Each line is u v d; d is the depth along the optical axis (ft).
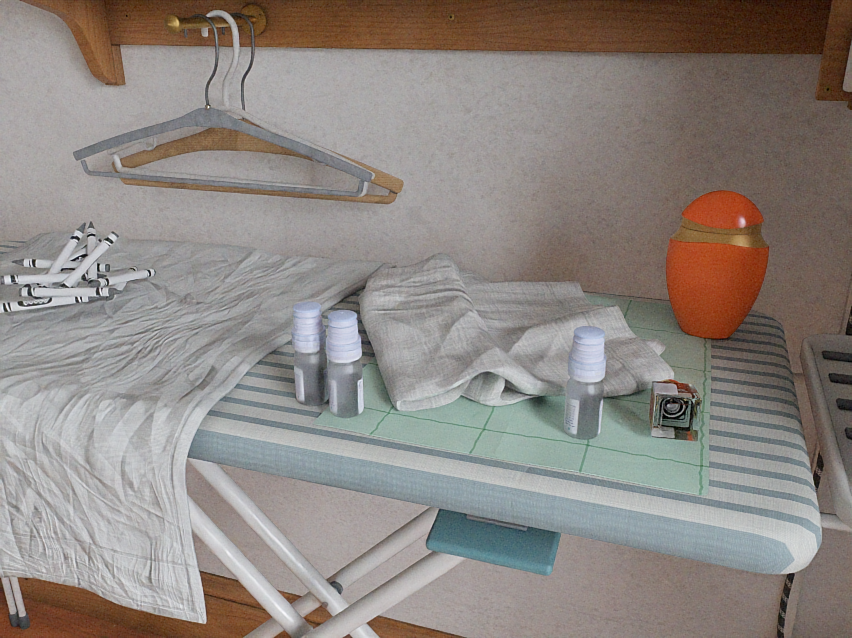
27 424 1.955
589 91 3.045
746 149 2.936
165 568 1.956
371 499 4.135
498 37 3.024
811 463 3.285
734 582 3.604
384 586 2.392
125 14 3.513
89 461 1.882
